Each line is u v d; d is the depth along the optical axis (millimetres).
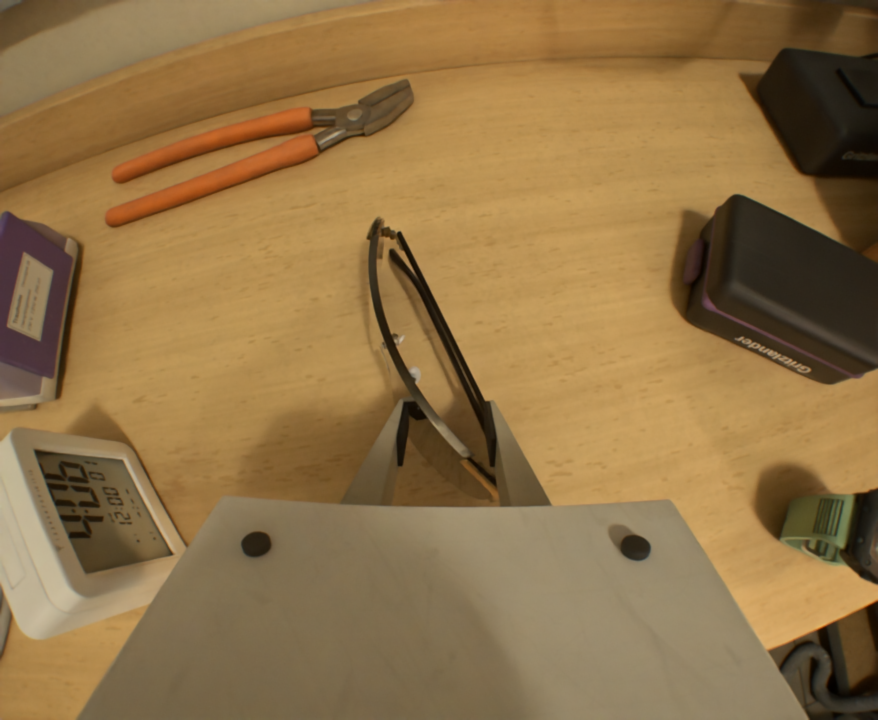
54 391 236
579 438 227
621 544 80
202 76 274
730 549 204
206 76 275
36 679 191
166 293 264
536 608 69
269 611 67
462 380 206
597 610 67
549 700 53
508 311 251
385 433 165
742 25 286
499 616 67
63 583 130
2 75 231
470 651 61
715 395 231
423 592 73
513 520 91
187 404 241
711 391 232
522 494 128
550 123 295
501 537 86
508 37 293
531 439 228
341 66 297
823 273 199
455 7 264
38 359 222
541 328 247
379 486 133
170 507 223
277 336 251
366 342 248
